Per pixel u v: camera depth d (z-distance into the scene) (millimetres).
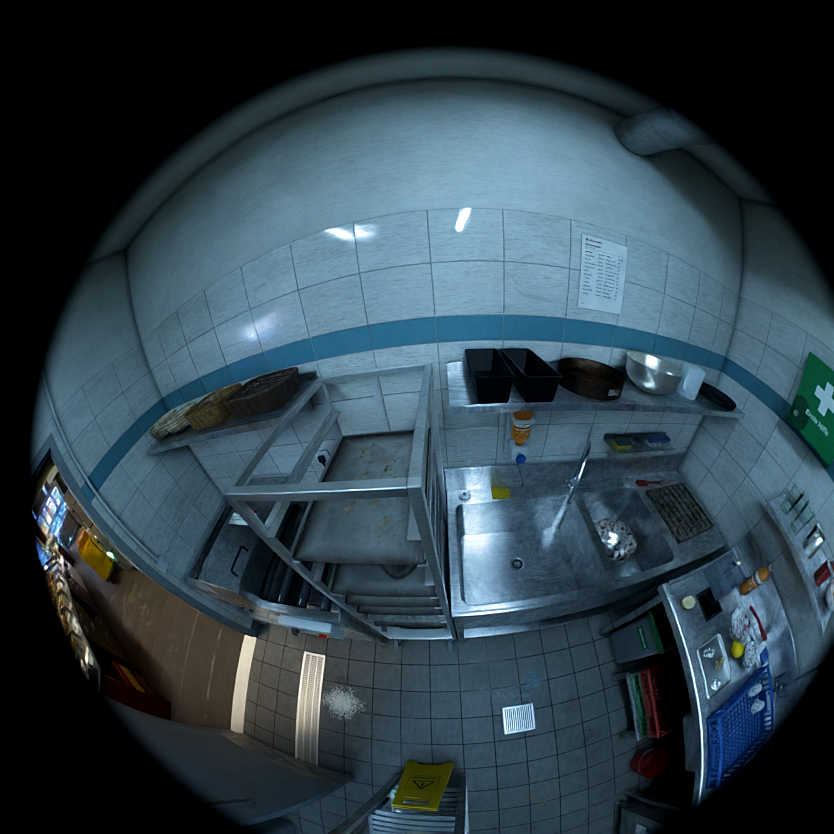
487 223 563
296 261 586
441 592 727
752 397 649
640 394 770
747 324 538
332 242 566
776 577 420
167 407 855
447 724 1026
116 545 422
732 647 437
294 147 233
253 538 943
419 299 745
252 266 549
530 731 933
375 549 633
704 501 1093
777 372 431
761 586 508
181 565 879
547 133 266
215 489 1310
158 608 1218
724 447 914
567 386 771
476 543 1450
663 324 747
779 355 385
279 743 716
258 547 939
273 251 534
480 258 651
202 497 1173
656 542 1067
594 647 1312
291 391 777
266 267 569
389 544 644
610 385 682
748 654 348
